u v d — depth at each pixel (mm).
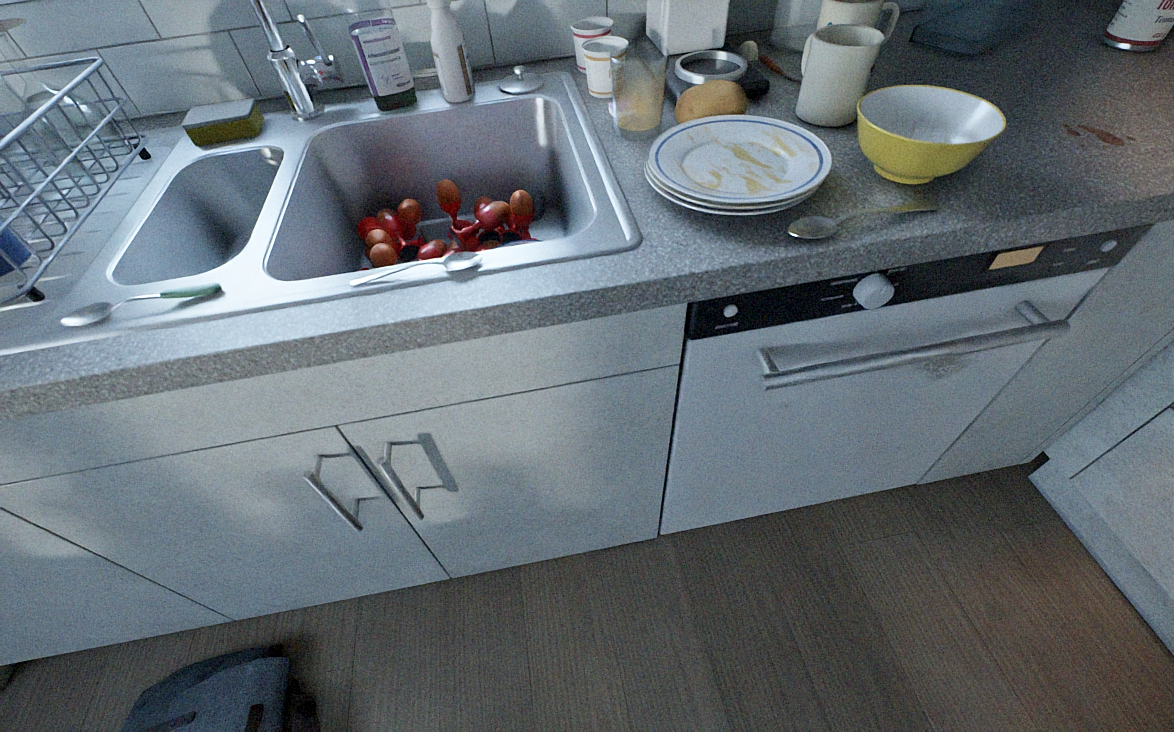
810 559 1209
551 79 833
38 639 968
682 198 559
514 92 802
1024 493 1274
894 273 608
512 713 1052
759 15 904
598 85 764
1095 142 610
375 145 812
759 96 748
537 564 1246
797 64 814
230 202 790
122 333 504
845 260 528
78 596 868
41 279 579
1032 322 686
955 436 990
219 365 490
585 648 1120
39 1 728
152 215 657
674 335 630
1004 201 547
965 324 718
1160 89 686
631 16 872
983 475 1313
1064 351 821
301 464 696
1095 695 1000
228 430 620
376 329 490
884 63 795
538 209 902
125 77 814
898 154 536
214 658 1130
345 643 1160
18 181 742
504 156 858
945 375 812
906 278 619
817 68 635
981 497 1276
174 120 838
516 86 806
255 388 576
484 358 603
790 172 566
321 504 780
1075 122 643
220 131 754
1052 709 991
